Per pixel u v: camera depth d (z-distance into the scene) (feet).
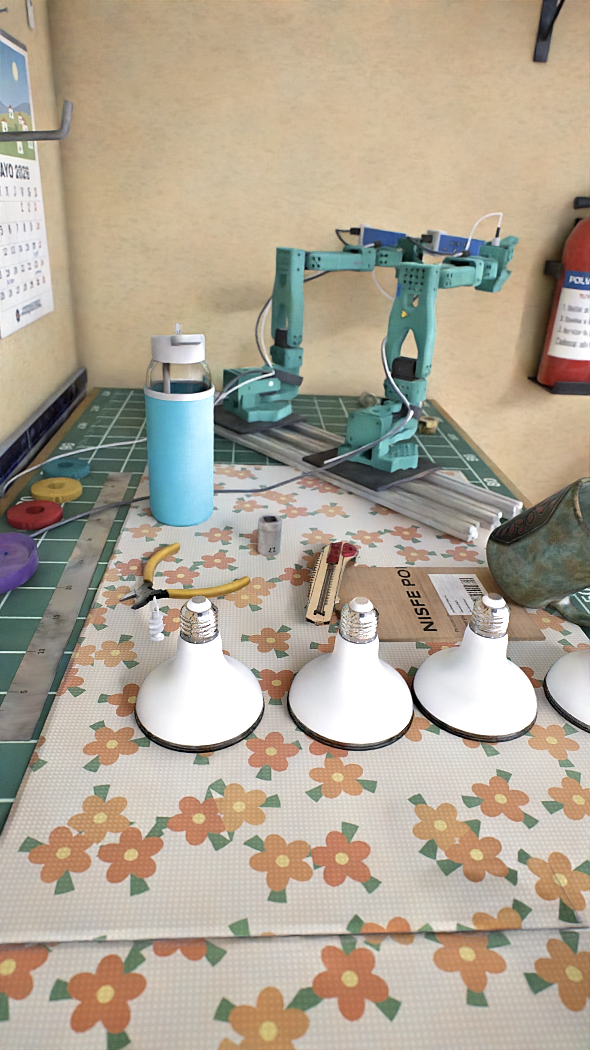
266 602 2.051
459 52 3.651
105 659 1.762
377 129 3.791
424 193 3.950
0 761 1.437
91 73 3.600
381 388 4.457
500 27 3.611
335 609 1.991
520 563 1.964
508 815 1.370
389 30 3.589
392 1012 1.023
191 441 2.329
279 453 3.170
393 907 1.177
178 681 1.515
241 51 3.594
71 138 3.728
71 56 3.562
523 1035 1.004
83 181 3.824
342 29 3.576
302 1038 0.985
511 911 1.181
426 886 1.217
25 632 1.859
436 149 3.852
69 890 1.176
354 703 1.521
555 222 4.061
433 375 4.438
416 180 3.917
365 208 3.968
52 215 3.635
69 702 1.607
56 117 3.674
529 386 4.508
